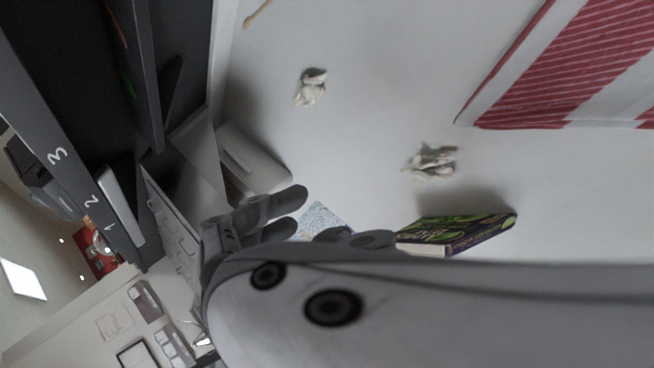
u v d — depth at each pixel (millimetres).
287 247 51
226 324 65
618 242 268
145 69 358
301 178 532
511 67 248
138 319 1411
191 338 1276
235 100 569
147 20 312
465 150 307
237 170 591
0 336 1914
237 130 607
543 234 300
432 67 293
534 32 232
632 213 254
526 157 277
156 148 501
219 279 65
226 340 69
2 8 319
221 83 559
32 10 333
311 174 504
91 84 438
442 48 281
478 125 275
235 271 60
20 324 2241
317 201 530
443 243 325
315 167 487
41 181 341
